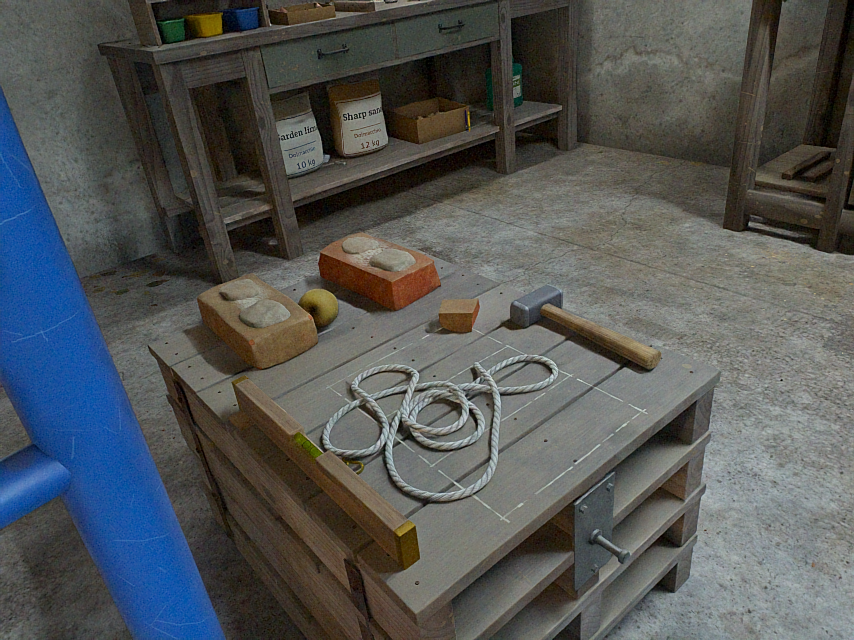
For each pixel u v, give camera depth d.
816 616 1.101
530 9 2.992
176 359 1.151
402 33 2.606
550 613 0.902
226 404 1.017
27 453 0.170
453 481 0.822
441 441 0.891
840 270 2.087
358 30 2.480
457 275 1.322
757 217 2.499
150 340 2.156
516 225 2.677
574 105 3.390
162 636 0.206
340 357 1.101
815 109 2.558
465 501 0.792
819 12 2.503
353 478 0.768
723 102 2.909
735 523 1.280
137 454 0.184
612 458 0.833
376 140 2.916
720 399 1.603
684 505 1.044
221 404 1.019
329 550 0.827
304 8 2.477
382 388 1.012
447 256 2.486
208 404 1.022
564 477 0.809
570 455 0.842
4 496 0.164
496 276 2.299
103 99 2.513
